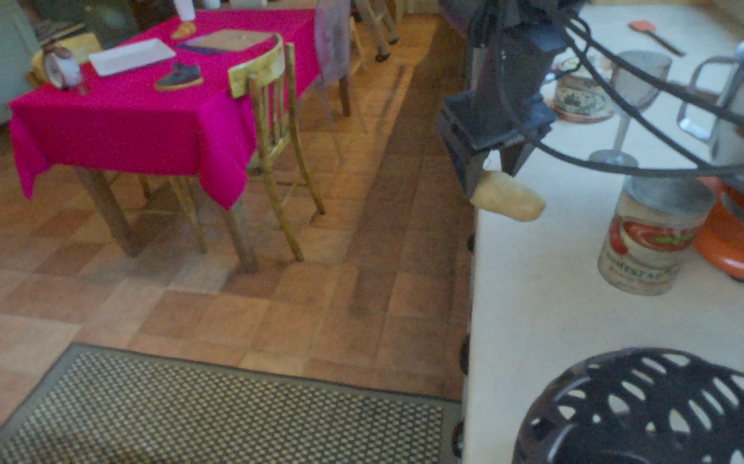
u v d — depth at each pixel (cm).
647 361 42.5
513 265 53.5
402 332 157.6
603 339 44.8
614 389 34.5
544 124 47.6
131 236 193.3
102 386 147.6
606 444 36.2
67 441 133.6
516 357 43.9
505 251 55.5
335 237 199.4
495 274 52.6
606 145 72.9
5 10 297.5
